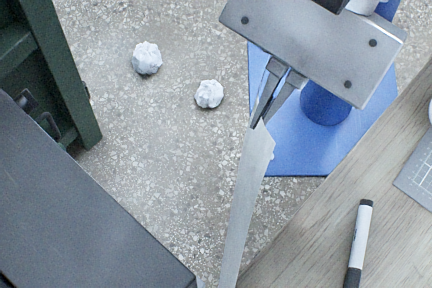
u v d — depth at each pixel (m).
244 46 1.895
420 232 0.806
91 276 0.897
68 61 1.367
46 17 1.194
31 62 1.370
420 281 0.784
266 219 1.714
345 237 0.802
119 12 1.928
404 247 0.799
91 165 1.756
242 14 0.516
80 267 0.901
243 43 1.899
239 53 1.887
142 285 0.894
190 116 1.813
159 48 1.887
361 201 0.806
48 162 0.954
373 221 0.810
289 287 0.779
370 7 0.488
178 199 1.728
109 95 1.830
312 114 1.770
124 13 1.927
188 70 1.863
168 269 0.903
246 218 0.562
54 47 1.286
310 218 0.810
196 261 1.670
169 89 1.841
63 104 1.509
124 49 1.883
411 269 0.789
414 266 0.790
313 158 1.764
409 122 0.860
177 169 1.758
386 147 0.846
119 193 1.730
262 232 1.701
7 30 1.204
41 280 0.892
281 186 1.747
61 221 0.923
